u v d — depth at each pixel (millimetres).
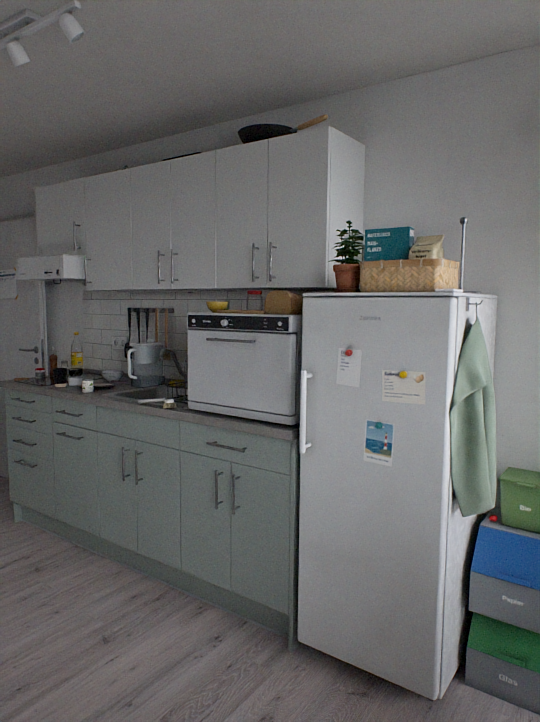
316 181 2191
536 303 2052
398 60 2117
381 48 2019
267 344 2097
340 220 2266
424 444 1736
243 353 2171
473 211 2159
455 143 2178
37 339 3813
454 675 2022
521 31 1886
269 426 2105
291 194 2266
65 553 2979
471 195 2158
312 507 2010
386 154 2351
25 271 3231
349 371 1873
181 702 1873
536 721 1801
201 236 2580
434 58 2097
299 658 2112
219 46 2015
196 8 1757
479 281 2167
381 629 1881
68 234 3194
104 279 3032
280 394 2080
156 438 2516
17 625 2312
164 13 1789
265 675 2013
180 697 1897
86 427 2830
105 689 1933
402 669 1846
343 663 2084
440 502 1720
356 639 1944
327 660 2101
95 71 2241
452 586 1859
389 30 1887
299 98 2516
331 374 1916
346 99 2441
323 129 2153
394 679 1867
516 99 2036
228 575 2317
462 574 1957
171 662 2082
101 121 2858
